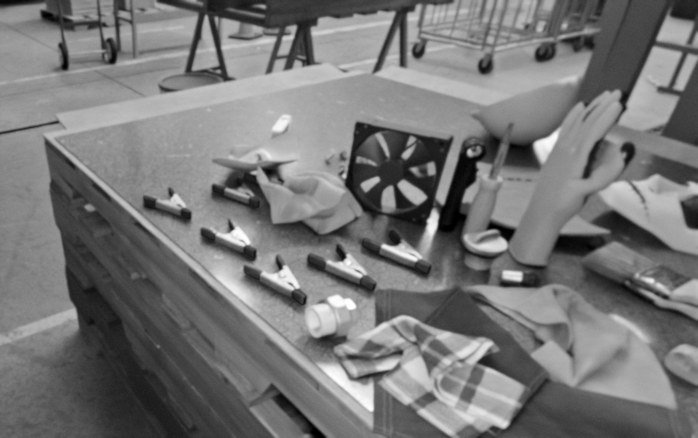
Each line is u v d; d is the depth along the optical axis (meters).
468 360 0.552
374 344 0.579
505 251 0.760
